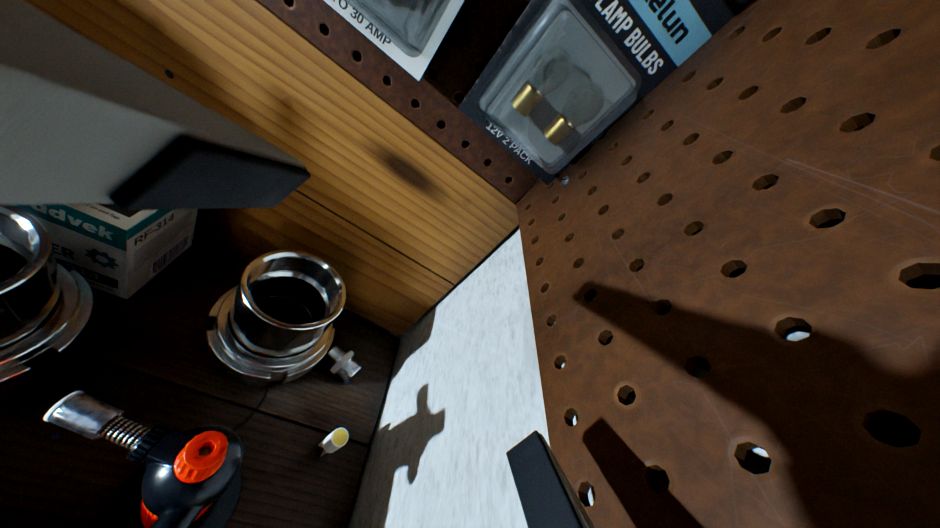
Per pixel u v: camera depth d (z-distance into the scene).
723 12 0.166
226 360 0.256
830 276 0.080
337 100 0.239
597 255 0.157
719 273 0.103
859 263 0.076
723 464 0.078
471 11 0.198
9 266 0.203
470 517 0.168
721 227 0.111
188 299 0.300
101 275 0.250
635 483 0.091
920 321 0.064
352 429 0.321
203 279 0.319
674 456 0.087
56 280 0.195
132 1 0.207
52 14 0.215
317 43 0.215
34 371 0.203
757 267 0.095
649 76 0.190
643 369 0.107
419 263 0.345
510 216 0.296
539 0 0.172
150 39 0.221
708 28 0.171
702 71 0.164
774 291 0.088
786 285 0.086
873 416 0.065
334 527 0.265
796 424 0.071
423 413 0.273
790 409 0.073
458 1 0.171
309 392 0.317
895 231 0.074
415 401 0.299
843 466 0.063
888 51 0.096
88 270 0.246
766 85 0.126
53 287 0.192
